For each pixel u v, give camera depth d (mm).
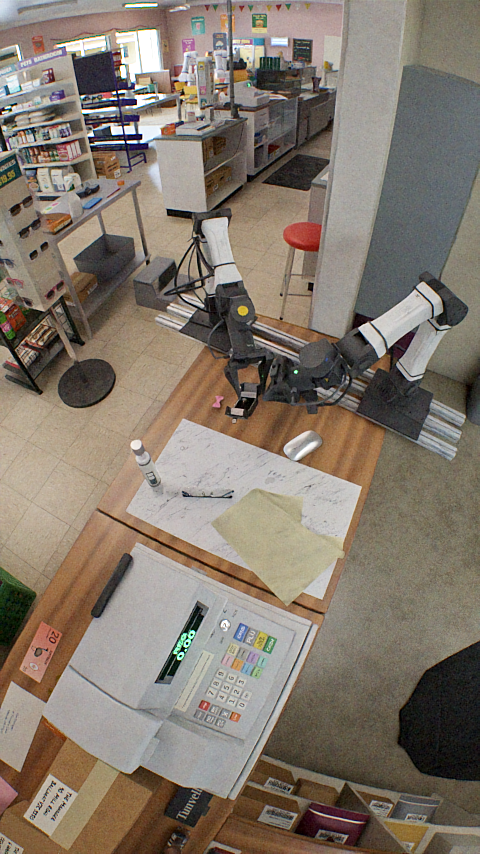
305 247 2121
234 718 549
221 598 638
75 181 3852
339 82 625
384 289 1166
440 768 1110
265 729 577
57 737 626
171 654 530
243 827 519
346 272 1050
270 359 876
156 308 2741
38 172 3846
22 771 562
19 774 556
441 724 1240
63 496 1946
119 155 5119
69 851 397
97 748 420
